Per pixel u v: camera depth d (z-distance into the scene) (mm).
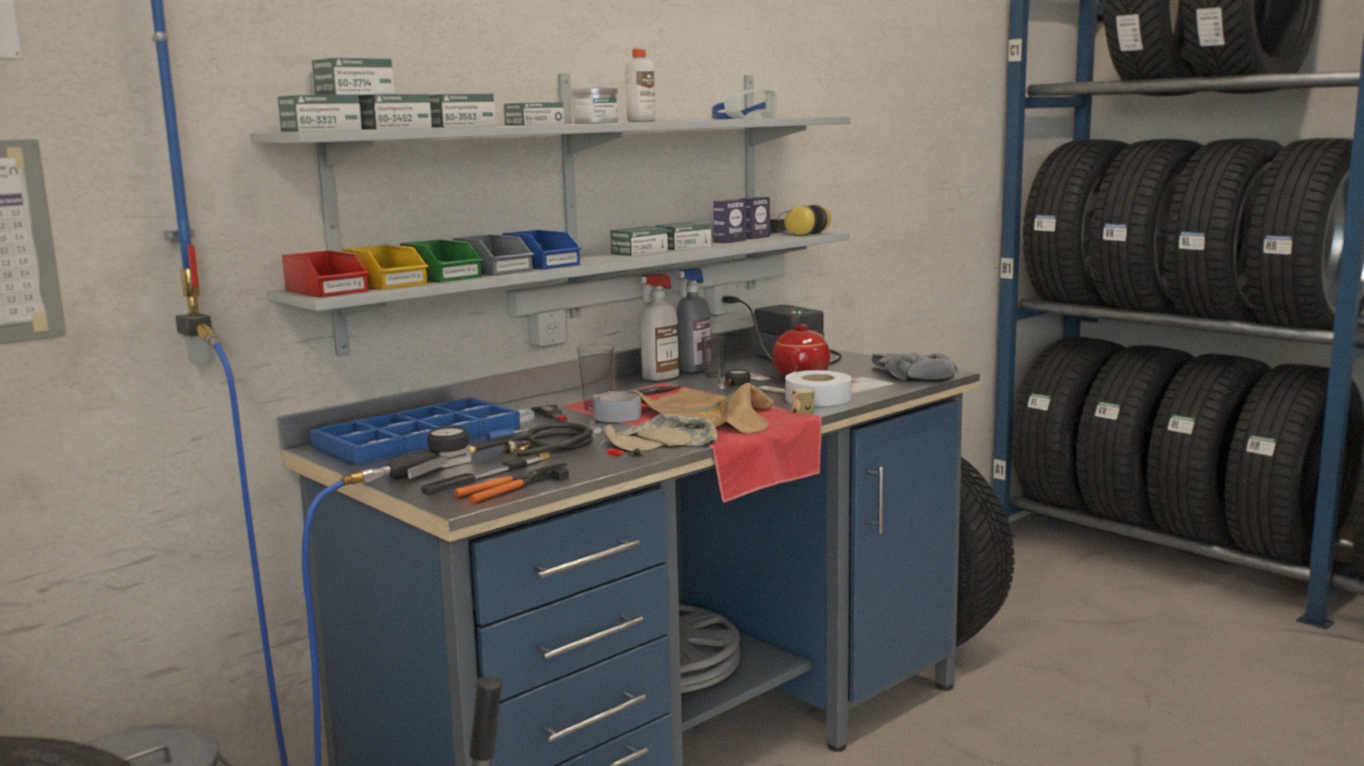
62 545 2279
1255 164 3656
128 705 2411
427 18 2630
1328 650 3477
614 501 2341
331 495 2439
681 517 3287
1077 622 3709
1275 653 3467
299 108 2291
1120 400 3981
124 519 2350
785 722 3144
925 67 3843
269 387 2511
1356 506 3451
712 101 3239
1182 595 3893
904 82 3782
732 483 2504
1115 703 3200
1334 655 3445
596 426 2615
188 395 2399
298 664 2654
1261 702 3186
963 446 4322
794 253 3554
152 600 2412
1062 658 3469
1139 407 3947
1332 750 2942
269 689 2417
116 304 2280
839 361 3284
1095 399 4044
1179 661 3432
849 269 3738
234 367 2454
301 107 2293
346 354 2606
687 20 3136
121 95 2230
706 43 3193
